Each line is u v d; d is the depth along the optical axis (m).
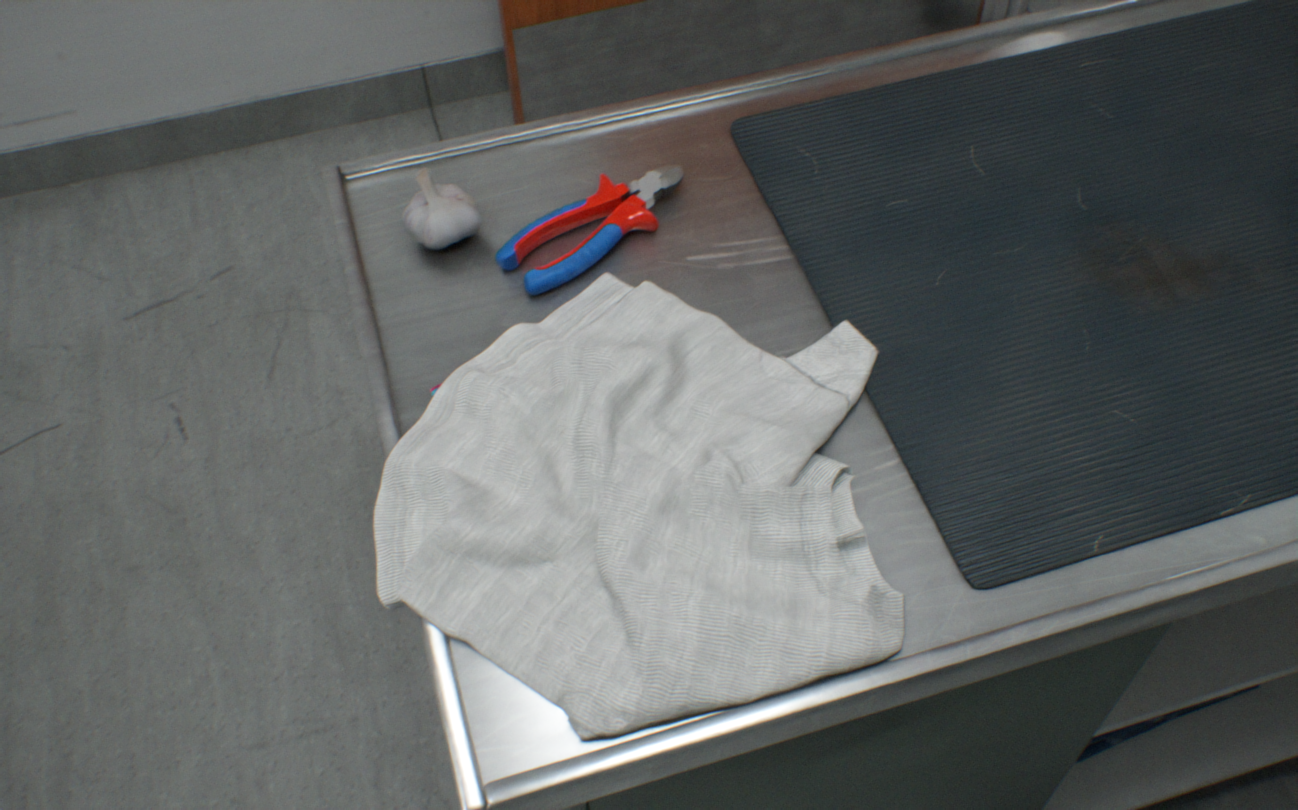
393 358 0.996
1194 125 1.129
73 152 2.296
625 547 0.846
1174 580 0.863
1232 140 1.117
